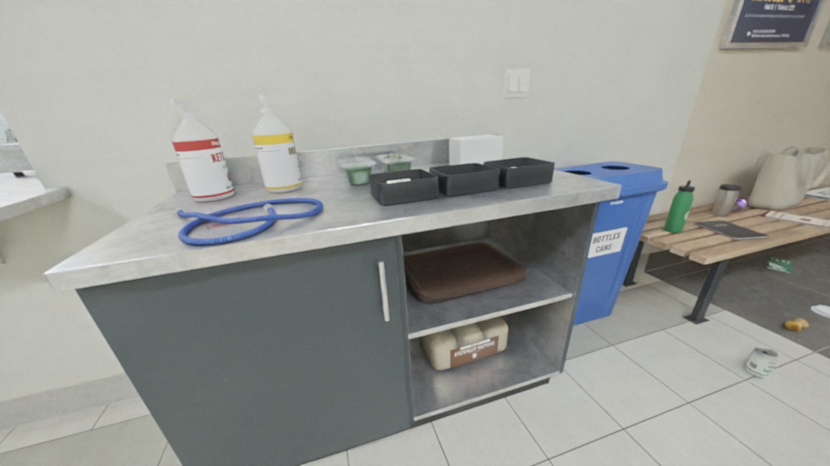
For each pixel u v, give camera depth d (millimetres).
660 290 1730
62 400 1172
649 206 1277
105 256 535
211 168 825
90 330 1112
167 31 863
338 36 984
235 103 974
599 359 1302
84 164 924
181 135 777
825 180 2129
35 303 1028
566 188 771
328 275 667
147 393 651
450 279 1055
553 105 1300
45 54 812
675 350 1324
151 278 564
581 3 1168
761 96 1636
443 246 1356
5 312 1013
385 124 1132
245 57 936
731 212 1692
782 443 957
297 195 860
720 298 1634
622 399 1125
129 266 519
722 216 1636
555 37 1190
